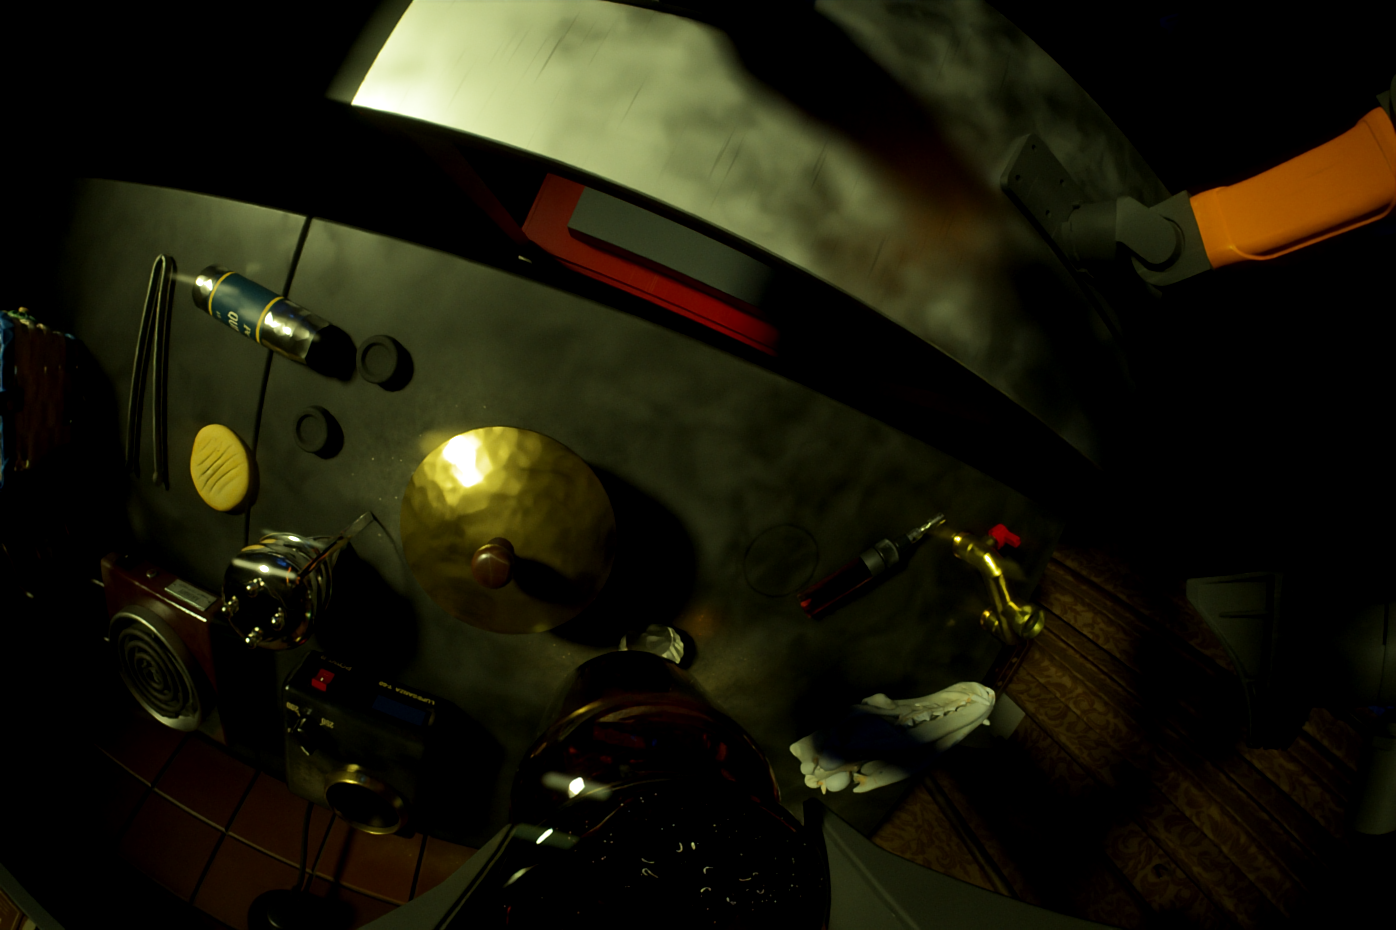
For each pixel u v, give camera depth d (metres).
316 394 0.314
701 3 0.247
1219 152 0.681
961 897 0.051
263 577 0.262
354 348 0.311
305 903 0.279
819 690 0.453
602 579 0.308
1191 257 0.210
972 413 0.604
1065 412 0.385
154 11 0.531
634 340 0.343
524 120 0.266
